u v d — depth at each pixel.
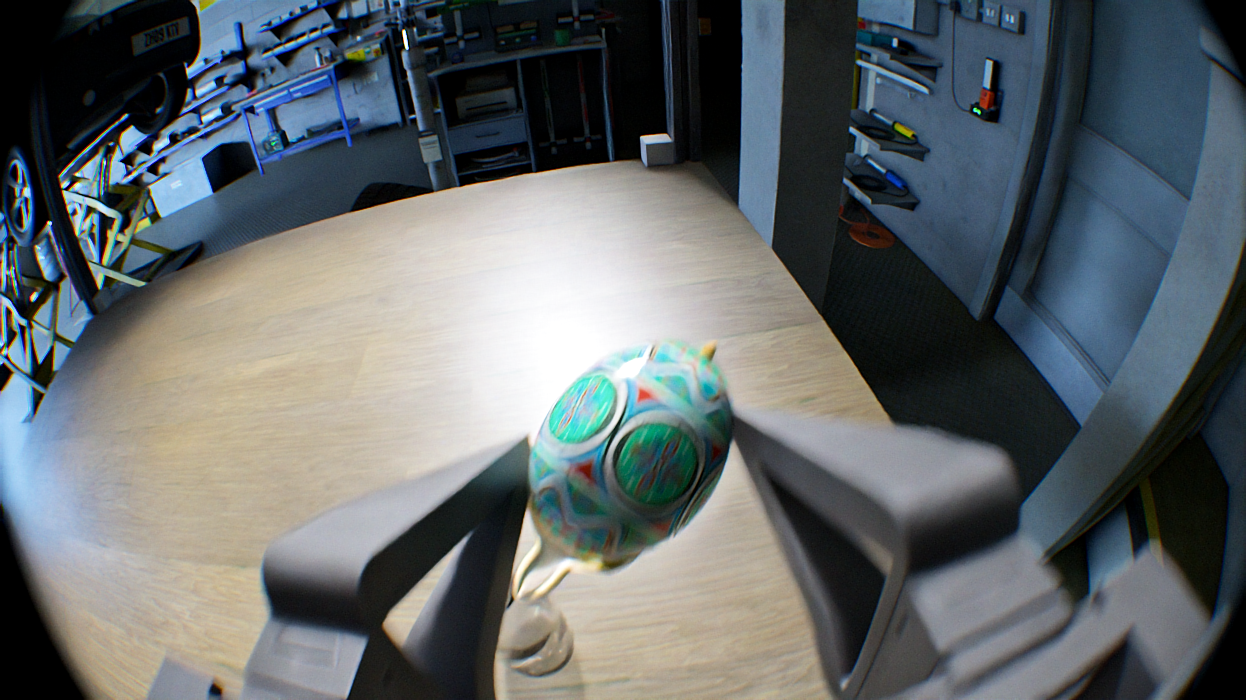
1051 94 1.074
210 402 0.368
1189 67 0.458
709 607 0.238
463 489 0.085
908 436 0.073
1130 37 0.655
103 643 0.144
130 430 0.335
